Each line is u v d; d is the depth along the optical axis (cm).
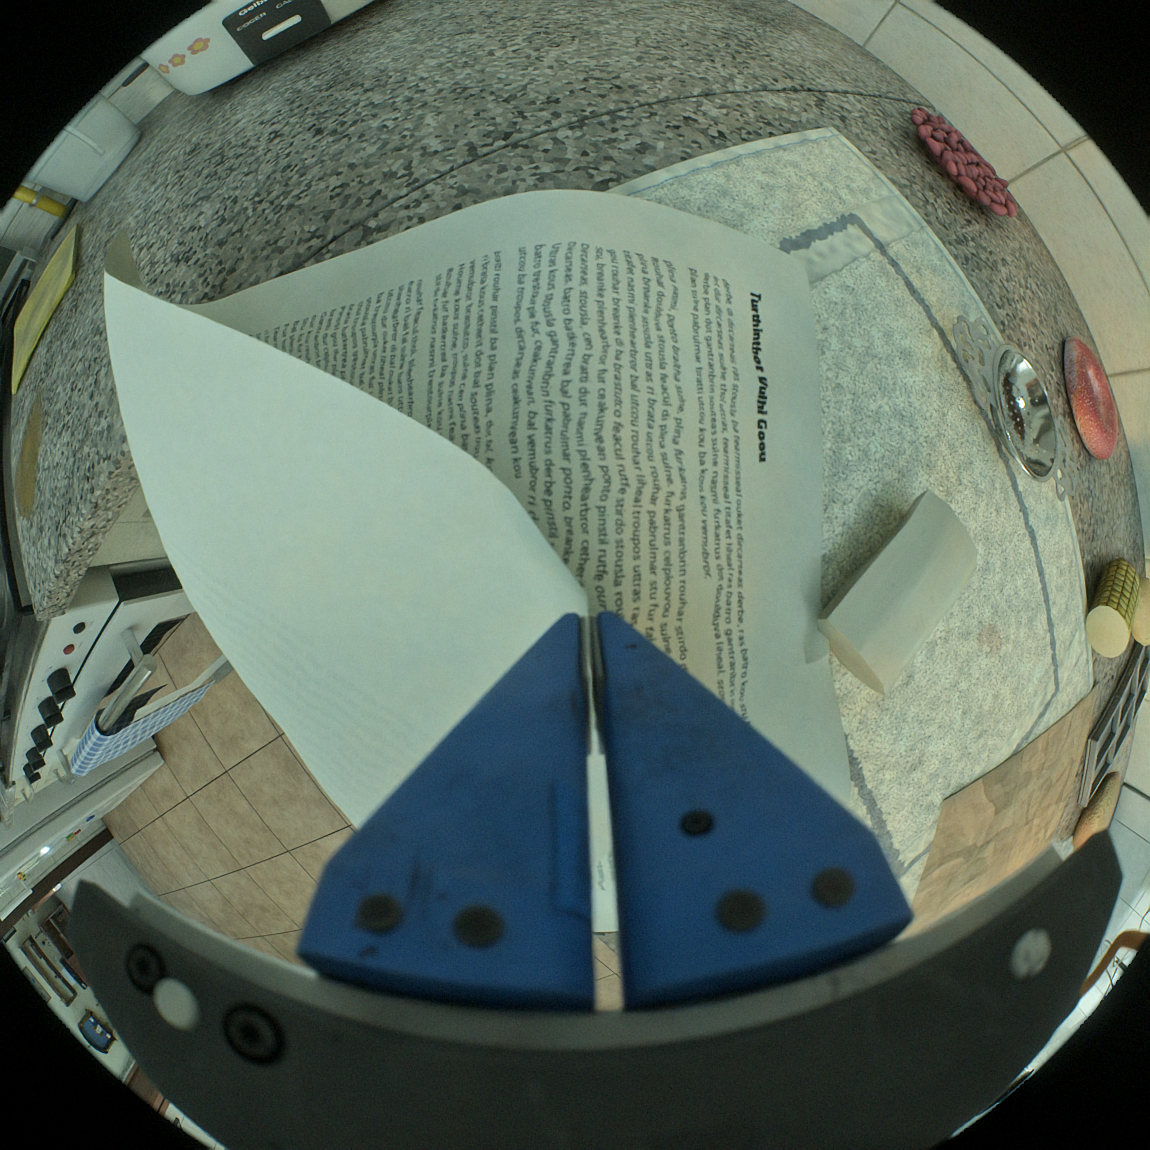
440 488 10.9
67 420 16.0
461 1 12.6
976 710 18.4
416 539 11.7
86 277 14.5
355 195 15.5
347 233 15.8
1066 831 21.4
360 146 15.1
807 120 14.9
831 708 16.0
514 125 15.2
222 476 10.7
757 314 15.1
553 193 12.9
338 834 115.5
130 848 119.5
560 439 13.3
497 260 13.4
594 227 13.0
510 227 13.2
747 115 15.1
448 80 14.5
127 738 44.1
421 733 13.5
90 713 40.6
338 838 115.7
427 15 12.8
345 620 12.7
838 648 16.3
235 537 11.6
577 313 13.0
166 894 122.3
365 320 15.7
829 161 15.1
